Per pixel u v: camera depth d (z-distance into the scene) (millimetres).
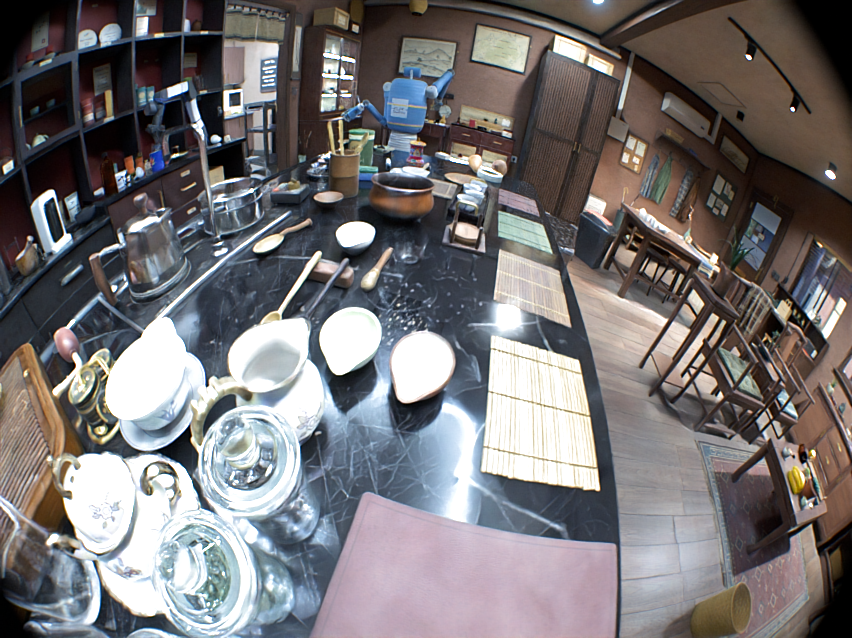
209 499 199
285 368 285
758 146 1757
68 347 209
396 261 529
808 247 1191
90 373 184
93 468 97
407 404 319
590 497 255
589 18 1907
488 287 513
